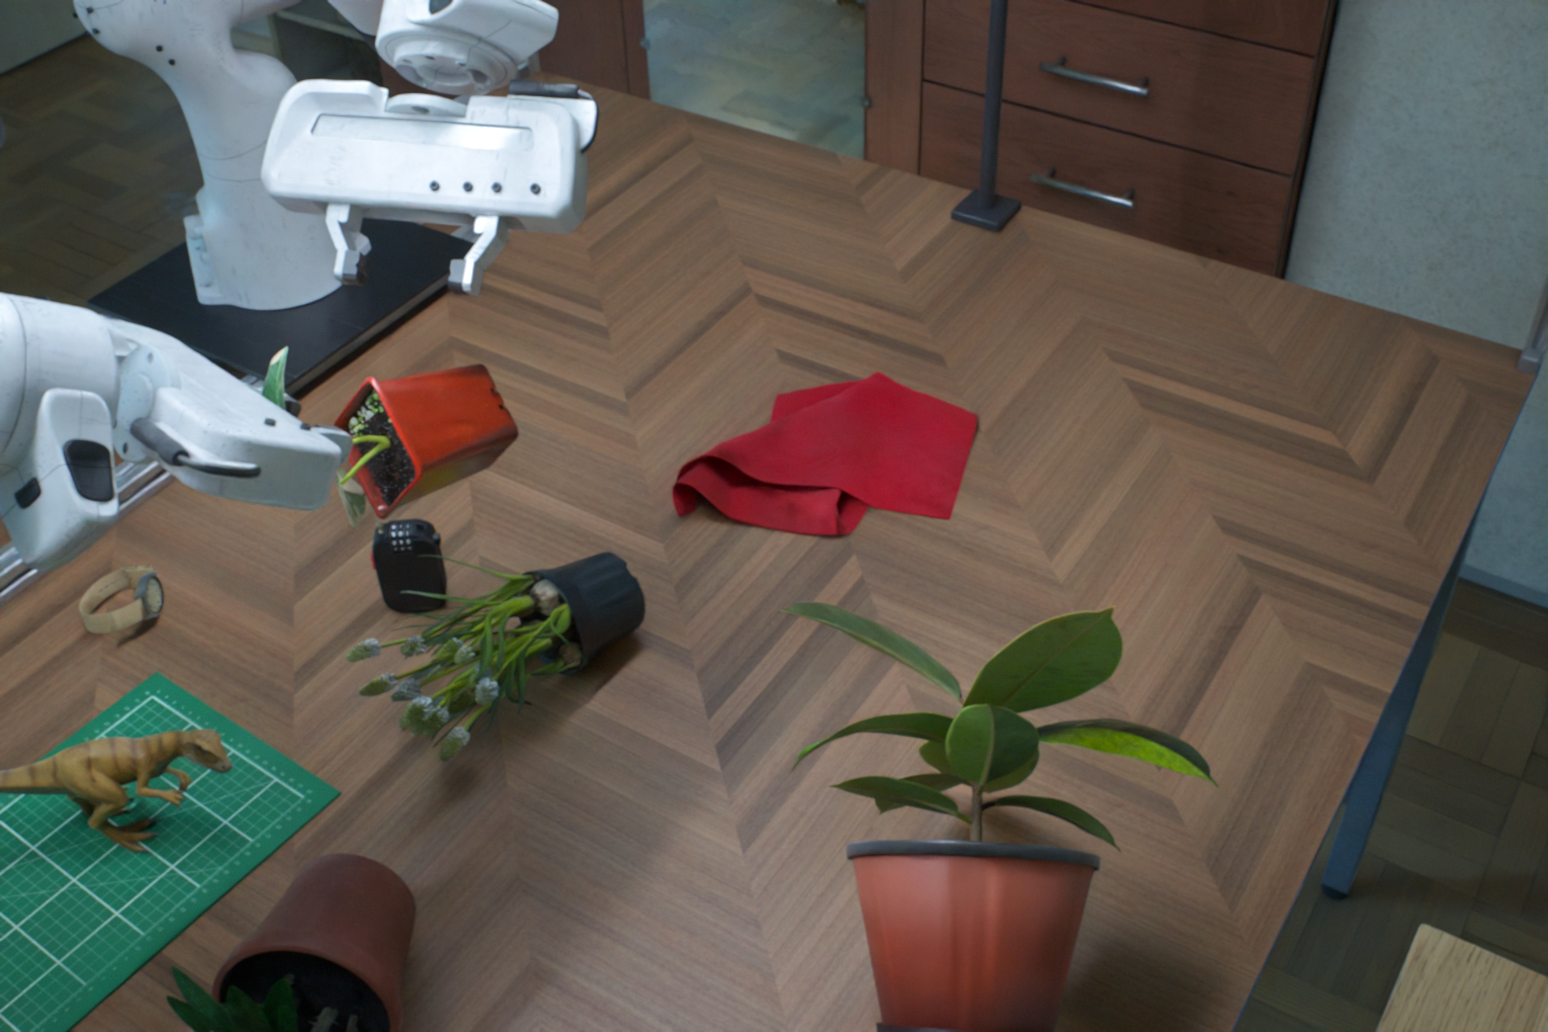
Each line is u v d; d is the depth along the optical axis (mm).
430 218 1007
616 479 1495
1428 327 1649
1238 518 1433
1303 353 1619
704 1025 1066
